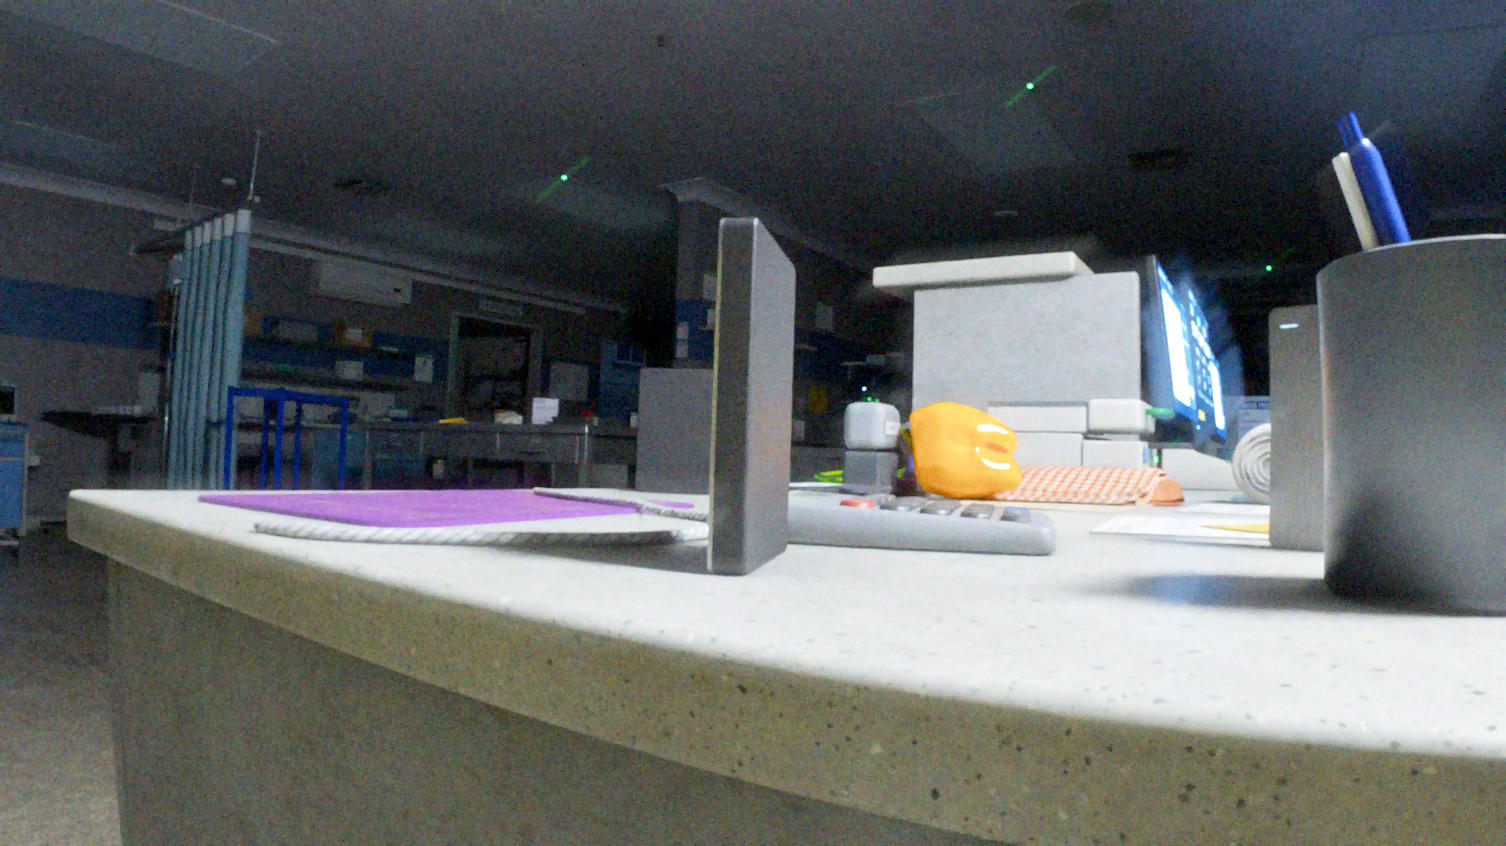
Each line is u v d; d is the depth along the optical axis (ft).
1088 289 4.114
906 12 10.867
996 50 11.793
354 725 0.897
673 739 0.572
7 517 15.041
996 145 15.560
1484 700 0.375
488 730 0.771
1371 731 0.358
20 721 5.737
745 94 13.811
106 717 6.200
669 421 2.528
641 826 0.666
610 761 0.687
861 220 21.293
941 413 2.514
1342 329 0.723
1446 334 0.624
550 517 1.442
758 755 0.535
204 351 15.211
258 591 0.907
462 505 1.548
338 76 12.833
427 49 12.037
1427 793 0.336
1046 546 1.093
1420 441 0.639
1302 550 1.158
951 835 0.528
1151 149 15.191
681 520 1.544
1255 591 0.780
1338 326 0.730
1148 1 10.021
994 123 14.499
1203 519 1.776
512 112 14.625
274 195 19.355
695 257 18.682
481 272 28.370
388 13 10.864
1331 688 0.422
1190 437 9.197
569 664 0.628
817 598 0.739
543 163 17.426
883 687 0.494
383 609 0.763
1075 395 4.118
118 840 4.223
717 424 0.865
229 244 15.064
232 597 0.946
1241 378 27.124
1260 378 26.910
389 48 11.940
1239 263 23.357
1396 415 0.659
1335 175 15.501
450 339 27.501
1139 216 19.548
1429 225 16.898
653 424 2.533
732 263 0.873
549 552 0.988
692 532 1.179
